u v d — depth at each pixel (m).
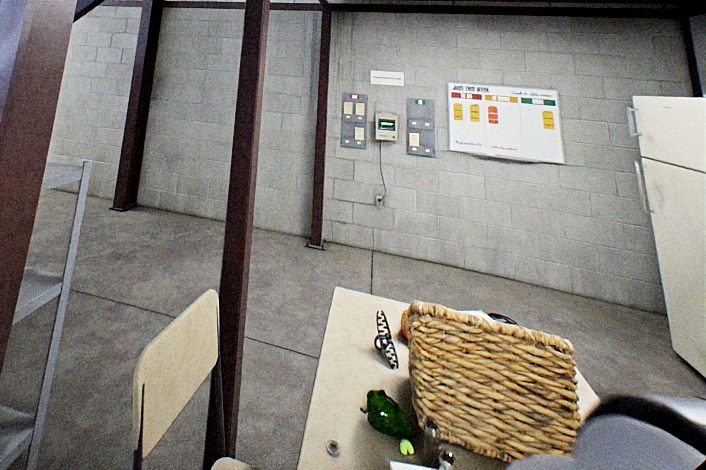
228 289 1.585
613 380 2.351
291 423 1.826
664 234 2.693
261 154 4.288
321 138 3.974
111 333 2.323
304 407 1.916
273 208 4.125
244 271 1.605
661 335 2.881
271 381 2.053
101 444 1.670
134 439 0.905
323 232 3.942
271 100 4.394
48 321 2.399
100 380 1.986
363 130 4.030
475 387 0.930
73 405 1.842
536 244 3.466
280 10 4.610
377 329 1.207
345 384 1.063
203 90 4.644
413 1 4.386
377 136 3.892
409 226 3.751
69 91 5.157
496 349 0.935
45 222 3.856
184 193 4.423
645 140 2.852
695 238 2.447
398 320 1.370
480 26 3.981
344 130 4.104
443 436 0.926
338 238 3.893
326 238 3.922
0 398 1.863
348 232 3.881
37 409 1.231
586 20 3.745
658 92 3.483
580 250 3.381
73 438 1.689
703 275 2.397
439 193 3.748
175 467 1.597
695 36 3.403
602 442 0.115
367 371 1.117
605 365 2.476
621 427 0.111
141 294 2.733
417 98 3.988
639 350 2.671
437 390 0.947
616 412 0.119
